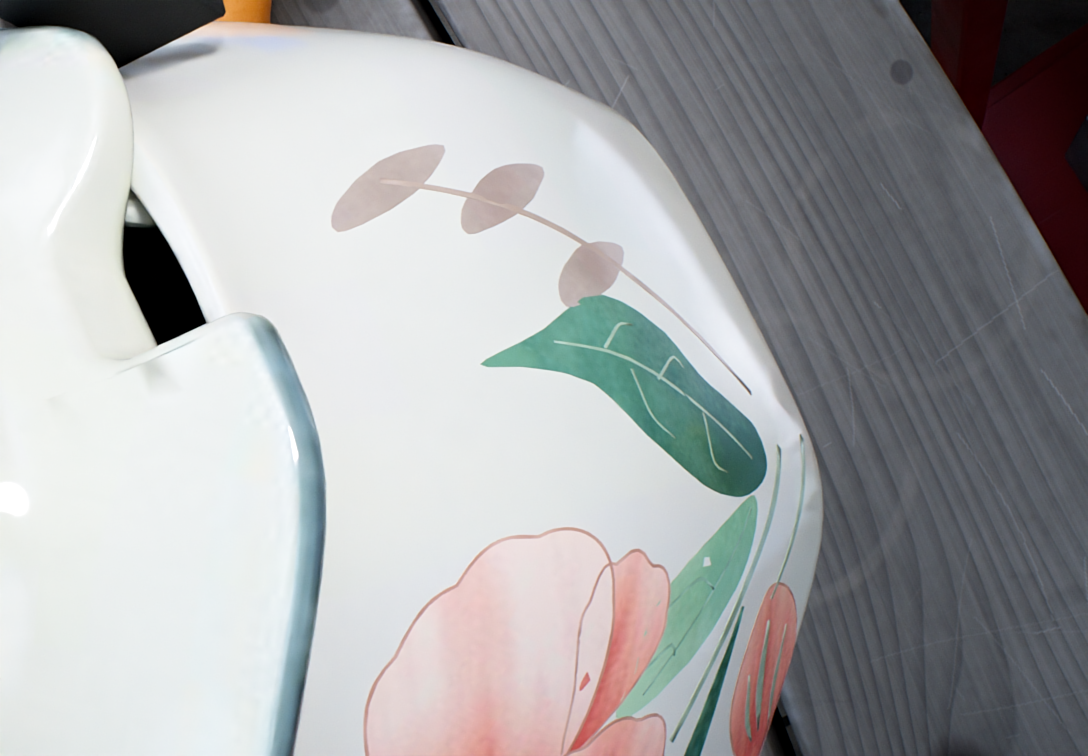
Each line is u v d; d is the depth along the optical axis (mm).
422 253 103
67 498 90
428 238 104
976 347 264
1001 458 258
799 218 295
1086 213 634
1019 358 257
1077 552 245
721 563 102
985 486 260
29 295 98
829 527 285
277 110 110
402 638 92
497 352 100
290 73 115
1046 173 649
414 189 106
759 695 115
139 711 88
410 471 94
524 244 106
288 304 99
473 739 95
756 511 106
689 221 128
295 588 84
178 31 120
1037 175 653
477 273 103
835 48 290
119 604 89
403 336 99
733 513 103
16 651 90
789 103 297
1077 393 248
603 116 131
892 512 275
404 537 93
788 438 115
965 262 267
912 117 277
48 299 97
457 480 94
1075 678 242
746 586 105
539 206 110
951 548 264
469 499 94
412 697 93
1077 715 241
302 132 109
